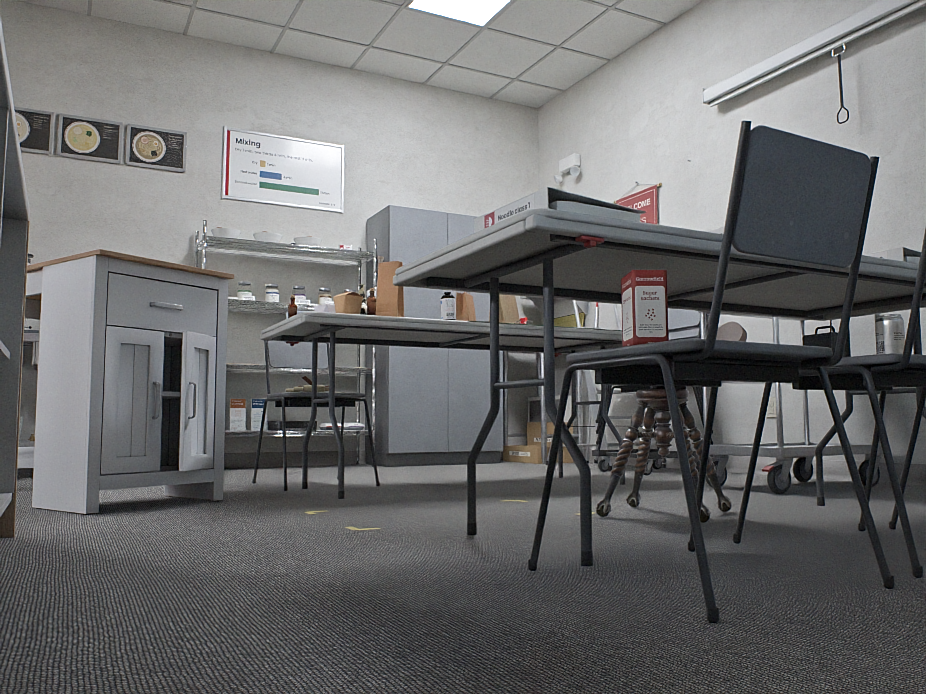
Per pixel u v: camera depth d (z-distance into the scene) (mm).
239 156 5484
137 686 908
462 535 2124
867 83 3903
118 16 5131
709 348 1294
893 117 3771
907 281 2182
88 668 973
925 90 3629
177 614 1252
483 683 921
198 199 5333
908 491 3302
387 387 5366
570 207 1632
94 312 2646
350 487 3681
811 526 2252
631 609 1280
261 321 5461
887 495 3139
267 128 5600
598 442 4776
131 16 5134
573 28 5339
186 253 5266
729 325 1598
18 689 893
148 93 5239
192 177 5327
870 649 1040
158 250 5185
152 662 1000
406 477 4329
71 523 2371
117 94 5147
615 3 5003
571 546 1929
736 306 2738
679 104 5133
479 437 2105
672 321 4954
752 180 1273
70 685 909
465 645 1079
